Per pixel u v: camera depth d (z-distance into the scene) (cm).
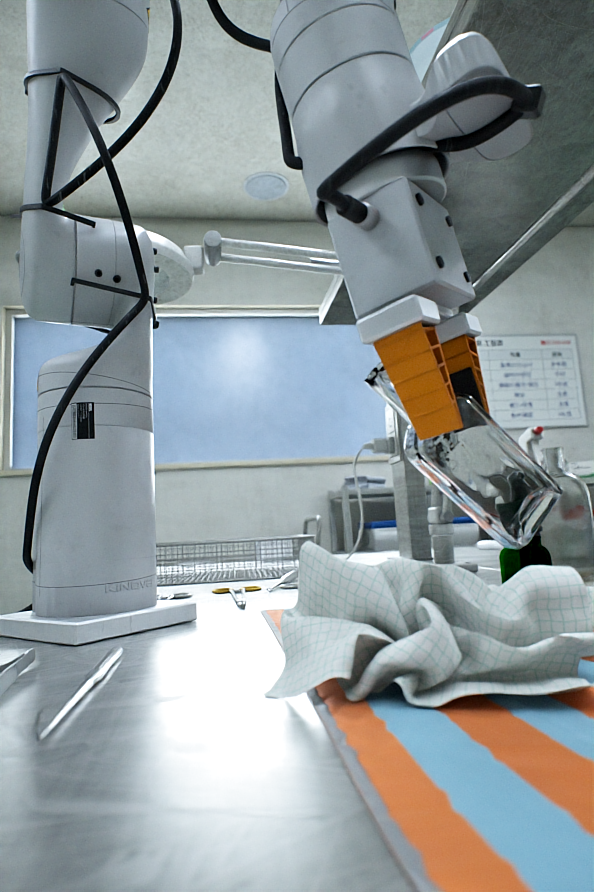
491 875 11.0
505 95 23.7
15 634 42.5
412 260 26.8
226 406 322.9
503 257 72.6
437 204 30.1
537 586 24.2
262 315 332.0
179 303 320.0
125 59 44.7
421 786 14.8
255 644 35.4
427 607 23.4
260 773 16.4
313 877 11.4
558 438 337.5
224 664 30.4
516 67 54.0
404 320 25.4
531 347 342.8
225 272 326.2
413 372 26.6
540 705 20.7
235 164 281.7
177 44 39.2
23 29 201.5
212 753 18.1
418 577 26.0
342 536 312.0
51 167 42.4
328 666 22.1
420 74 75.9
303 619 25.8
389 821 13.2
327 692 23.8
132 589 43.2
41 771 17.4
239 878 11.5
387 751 17.3
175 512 302.4
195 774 16.6
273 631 39.1
